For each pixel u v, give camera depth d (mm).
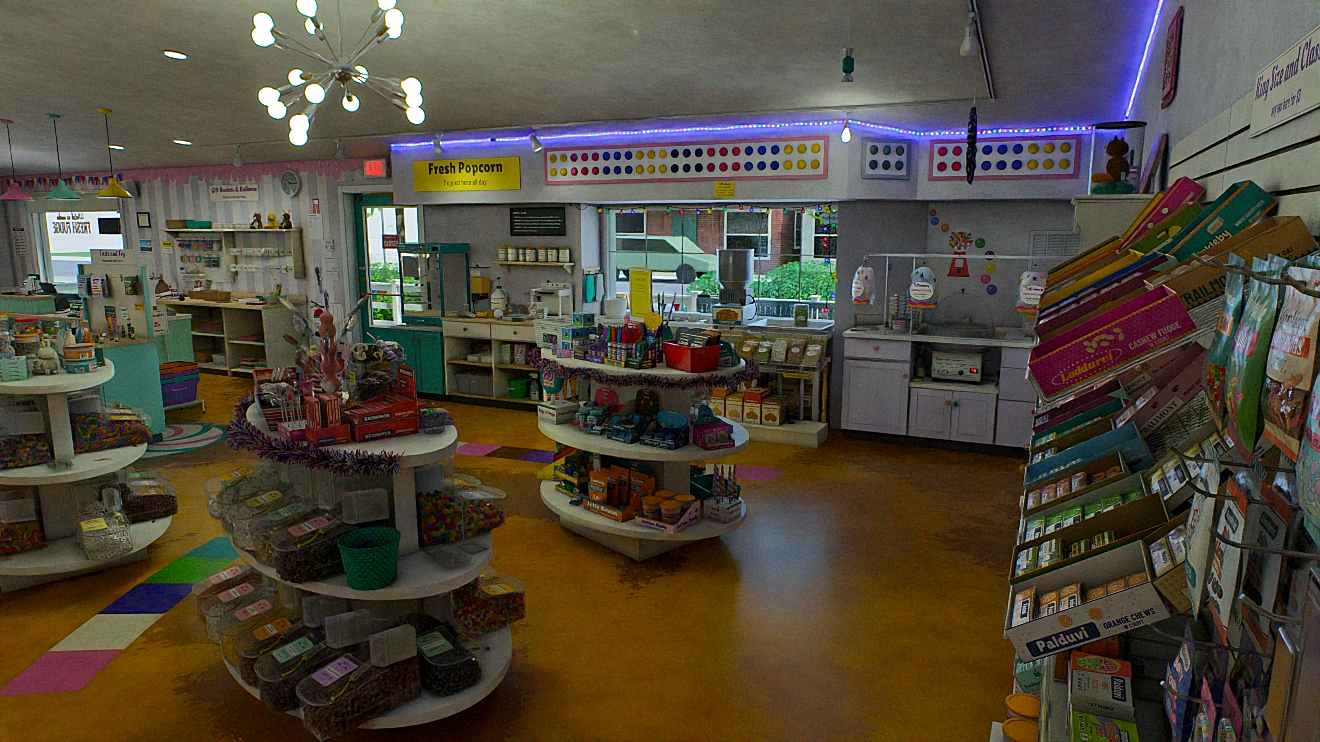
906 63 5060
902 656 3472
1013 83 5279
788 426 6845
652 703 3132
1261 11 1794
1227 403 813
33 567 3811
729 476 4424
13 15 5214
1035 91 5401
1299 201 1322
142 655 3458
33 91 7113
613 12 4581
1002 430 6374
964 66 5038
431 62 5665
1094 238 3215
